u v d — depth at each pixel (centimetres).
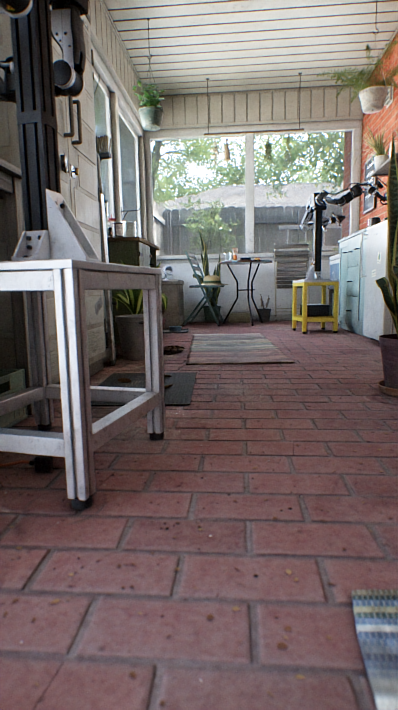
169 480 98.5
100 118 398.6
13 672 49.5
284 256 545.4
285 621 56.2
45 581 65.0
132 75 463.6
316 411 150.5
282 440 123.4
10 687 47.7
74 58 109.9
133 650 52.3
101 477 100.6
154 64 456.1
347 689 46.6
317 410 151.7
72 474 85.0
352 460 107.8
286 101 520.0
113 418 97.9
